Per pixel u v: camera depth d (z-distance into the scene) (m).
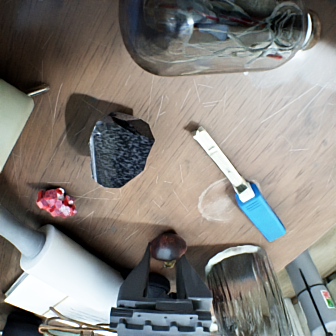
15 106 0.125
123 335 0.205
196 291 0.228
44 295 0.327
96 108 0.200
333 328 1.364
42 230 0.261
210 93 0.202
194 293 0.226
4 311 0.382
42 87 0.178
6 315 0.391
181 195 0.259
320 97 0.210
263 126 0.223
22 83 0.181
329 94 0.209
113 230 0.279
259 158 0.242
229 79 0.196
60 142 0.214
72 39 0.168
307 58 0.190
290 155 0.243
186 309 0.210
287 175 0.258
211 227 0.290
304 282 1.582
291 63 0.192
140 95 0.198
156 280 0.318
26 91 0.169
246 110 0.213
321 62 0.192
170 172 0.242
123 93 0.196
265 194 0.269
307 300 1.522
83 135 0.212
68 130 0.208
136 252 0.304
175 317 0.204
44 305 0.345
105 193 0.249
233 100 0.207
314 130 0.229
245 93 0.204
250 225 0.295
